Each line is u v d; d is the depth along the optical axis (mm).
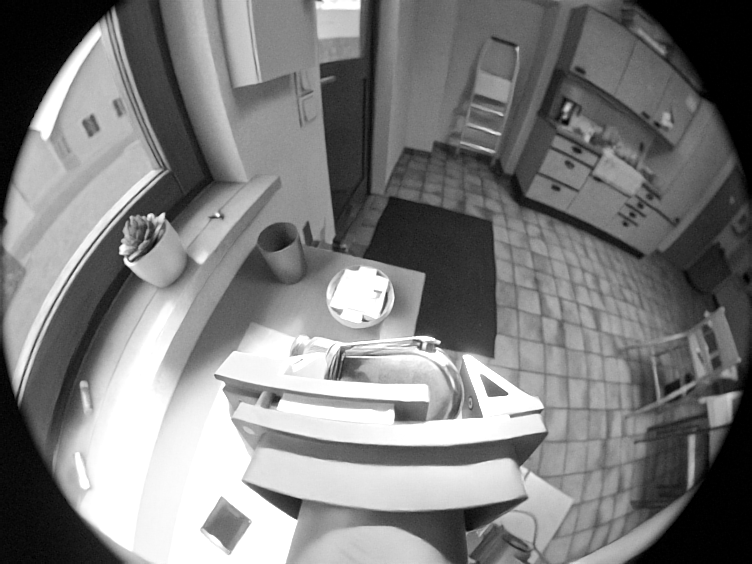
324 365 132
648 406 707
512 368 1116
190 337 315
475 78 1759
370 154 1555
